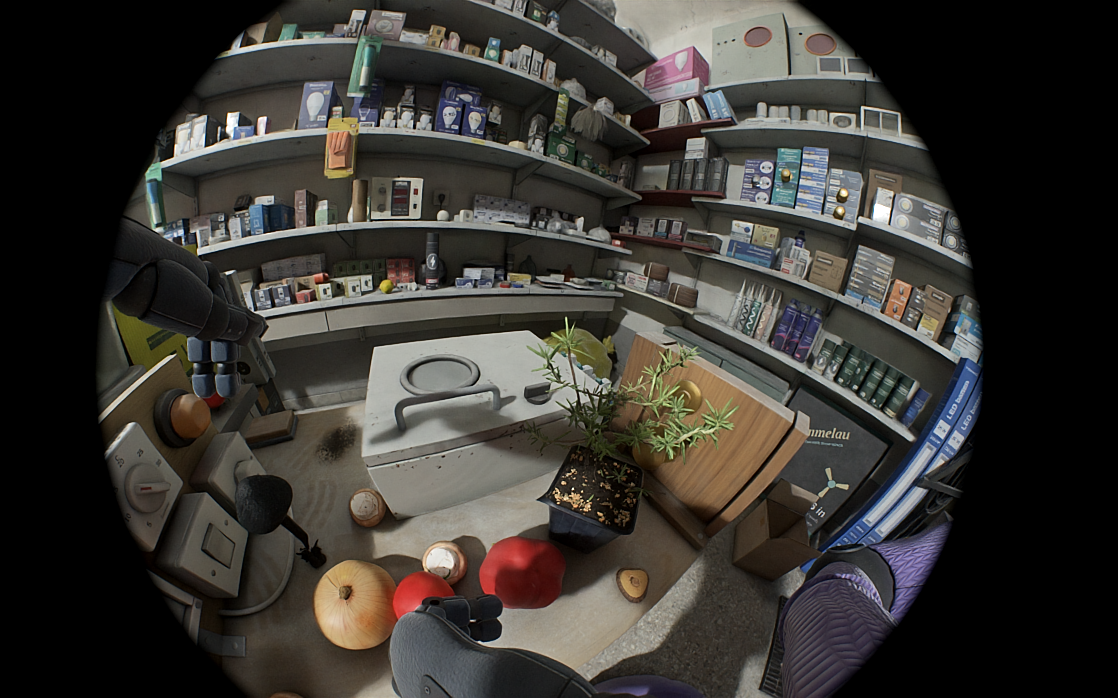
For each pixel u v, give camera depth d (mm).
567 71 939
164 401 71
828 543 512
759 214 947
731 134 828
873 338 562
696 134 989
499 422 259
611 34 730
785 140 621
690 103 855
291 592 115
